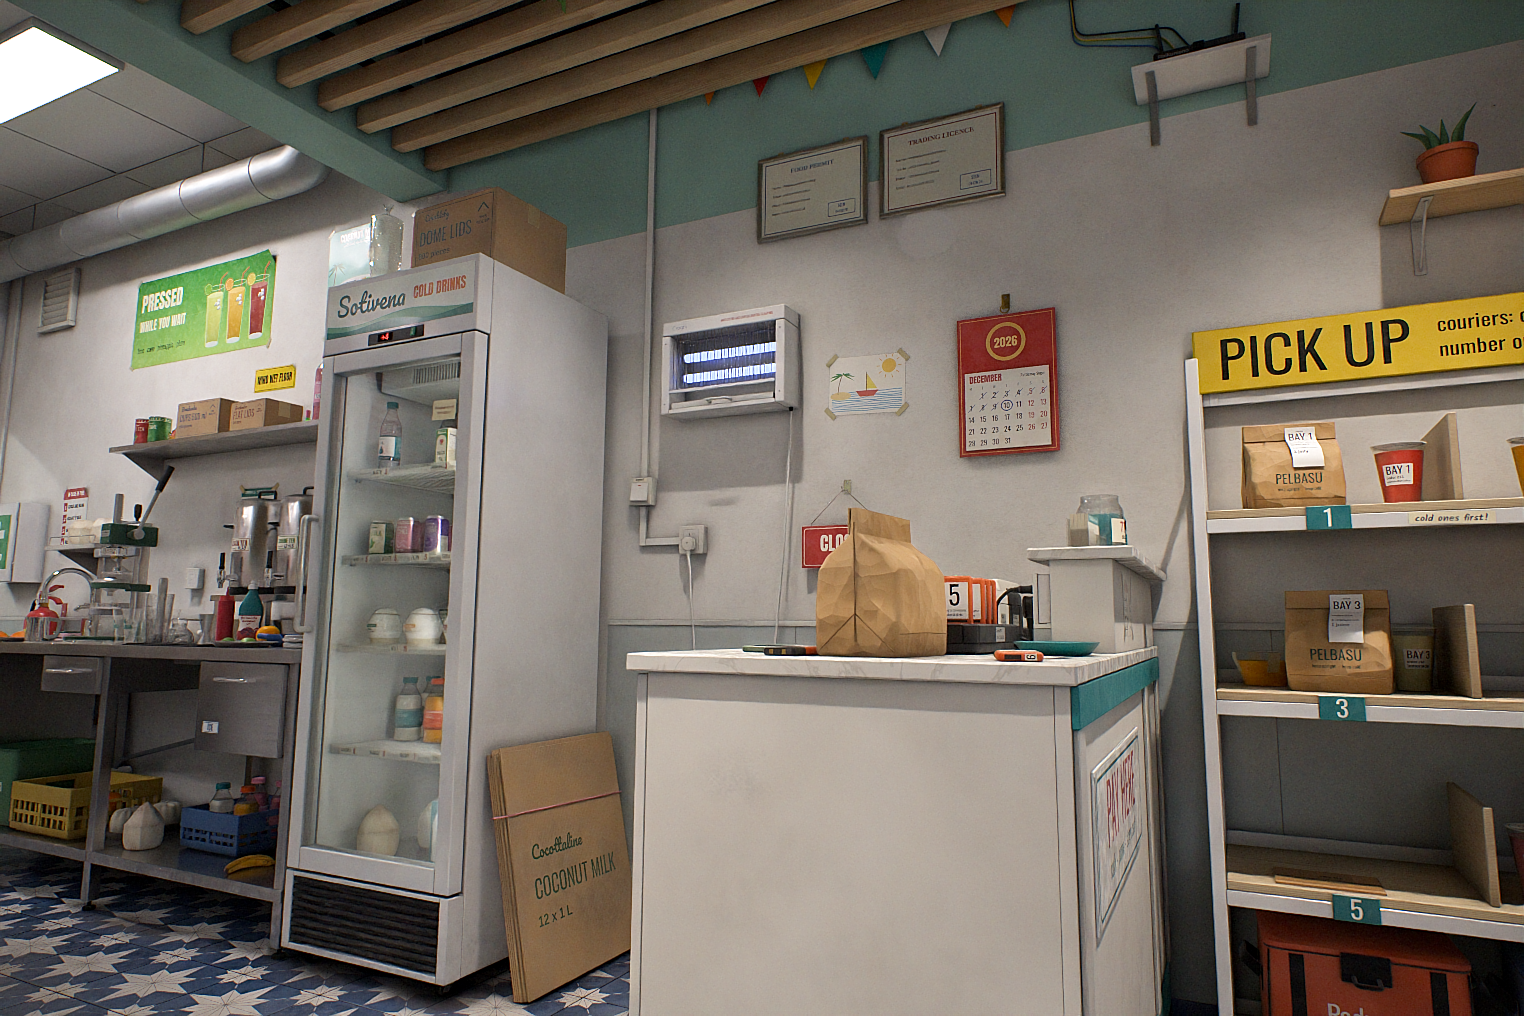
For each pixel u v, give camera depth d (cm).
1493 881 163.0
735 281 289.8
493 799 242.1
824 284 275.5
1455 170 196.3
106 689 310.3
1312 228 218.7
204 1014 223.0
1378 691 175.7
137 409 429.6
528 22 263.4
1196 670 218.4
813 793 118.6
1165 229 233.7
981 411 247.0
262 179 367.4
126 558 389.0
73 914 298.1
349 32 275.9
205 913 300.3
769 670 122.3
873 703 116.5
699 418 288.2
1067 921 103.3
